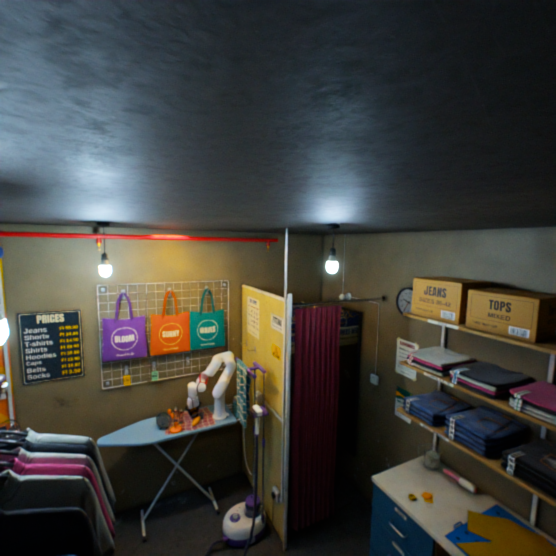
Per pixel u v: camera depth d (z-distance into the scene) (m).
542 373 1.771
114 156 0.450
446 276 2.270
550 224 1.532
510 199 0.778
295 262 3.487
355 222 1.625
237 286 3.213
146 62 0.213
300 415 2.530
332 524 2.851
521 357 1.862
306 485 2.613
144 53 0.203
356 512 2.984
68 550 0.606
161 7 0.163
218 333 3.095
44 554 0.589
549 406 1.442
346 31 0.179
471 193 0.702
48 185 0.695
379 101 0.265
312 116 0.298
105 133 0.355
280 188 0.682
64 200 0.948
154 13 0.168
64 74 0.231
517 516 1.893
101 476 0.830
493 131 0.328
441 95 0.252
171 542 2.653
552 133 0.331
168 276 2.899
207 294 3.082
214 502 3.041
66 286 2.553
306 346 2.452
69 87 0.250
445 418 2.015
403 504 1.967
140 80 0.237
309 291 3.613
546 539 1.742
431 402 2.138
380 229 2.250
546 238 1.730
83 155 0.447
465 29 0.176
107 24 0.177
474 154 0.410
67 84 0.245
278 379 2.558
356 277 3.135
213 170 0.525
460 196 0.746
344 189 0.680
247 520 2.678
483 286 1.905
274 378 2.626
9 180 0.645
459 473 2.240
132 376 2.856
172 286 2.925
